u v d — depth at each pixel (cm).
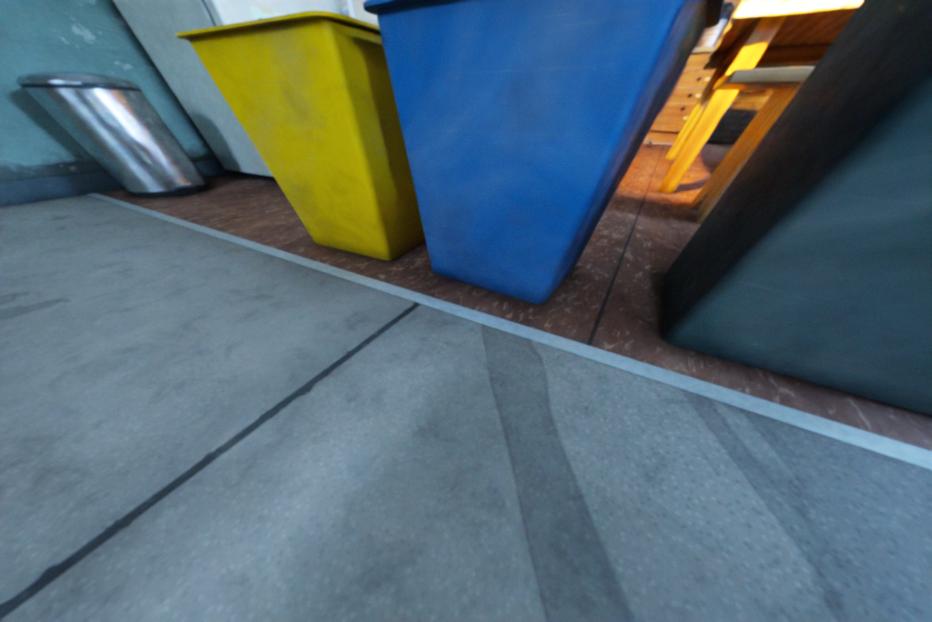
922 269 23.5
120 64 106.3
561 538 23.1
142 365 38.3
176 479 26.6
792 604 20.1
